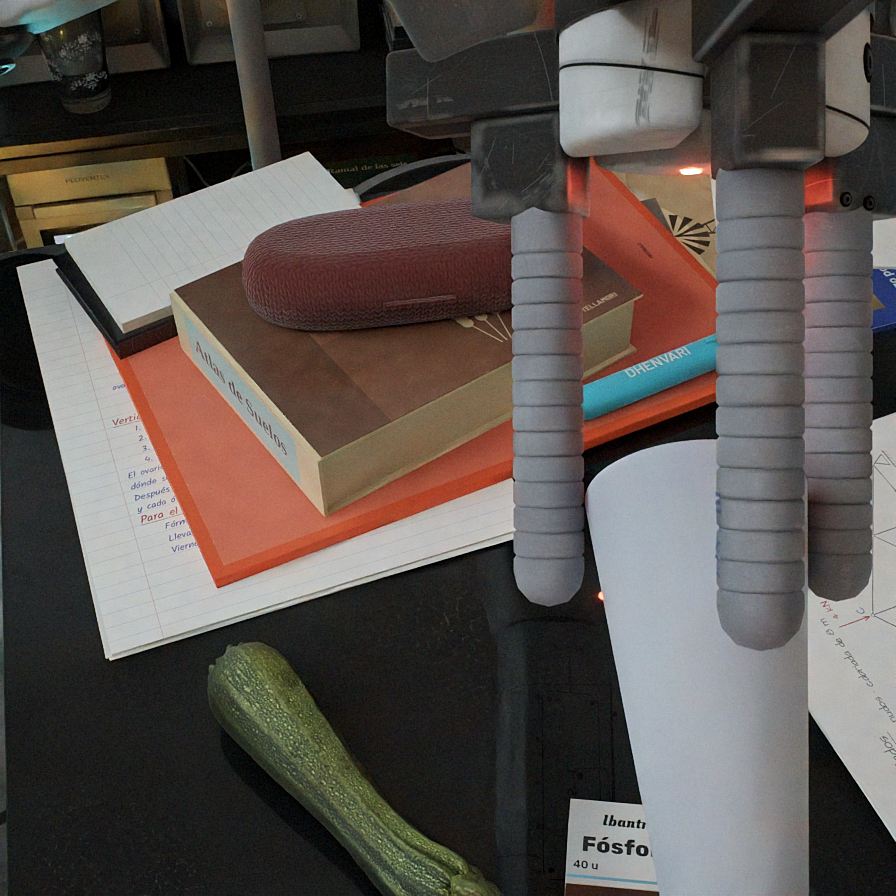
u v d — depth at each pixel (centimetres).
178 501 66.8
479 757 59.0
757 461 25.5
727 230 25.7
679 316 75.2
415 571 66.1
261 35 113.1
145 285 74.9
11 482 70.5
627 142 28.8
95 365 74.1
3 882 105.2
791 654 28.6
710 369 71.3
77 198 154.8
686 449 30.0
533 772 58.5
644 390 69.7
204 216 79.1
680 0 26.9
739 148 24.6
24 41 76.8
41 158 146.9
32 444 72.3
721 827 26.7
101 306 74.8
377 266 65.4
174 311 71.6
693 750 27.5
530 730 59.9
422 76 32.2
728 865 26.4
